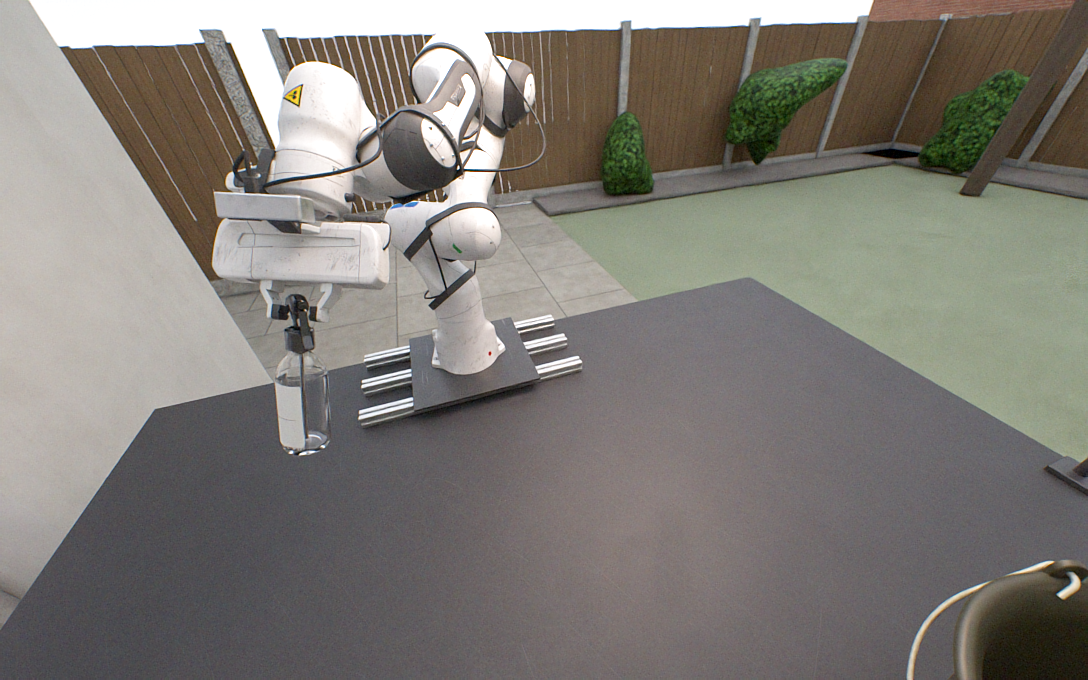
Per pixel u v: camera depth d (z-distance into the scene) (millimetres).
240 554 637
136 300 1284
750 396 884
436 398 868
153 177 2717
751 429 806
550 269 3481
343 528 667
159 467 788
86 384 1048
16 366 893
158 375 1302
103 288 1170
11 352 890
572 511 675
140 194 1417
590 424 835
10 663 529
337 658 519
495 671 501
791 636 518
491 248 750
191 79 2521
